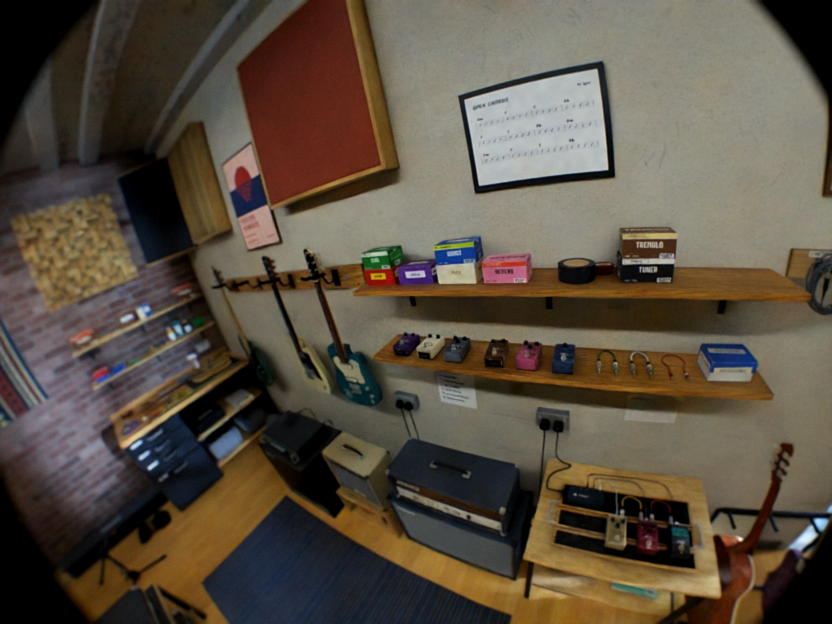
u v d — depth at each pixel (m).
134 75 1.047
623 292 0.678
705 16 0.415
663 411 0.947
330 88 0.929
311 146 1.091
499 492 1.078
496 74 0.753
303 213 1.414
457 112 0.866
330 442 1.791
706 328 0.760
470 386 1.379
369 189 1.165
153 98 1.348
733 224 0.609
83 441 1.600
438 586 1.299
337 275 1.449
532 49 0.672
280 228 1.557
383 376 1.676
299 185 1.218
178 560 1.477
